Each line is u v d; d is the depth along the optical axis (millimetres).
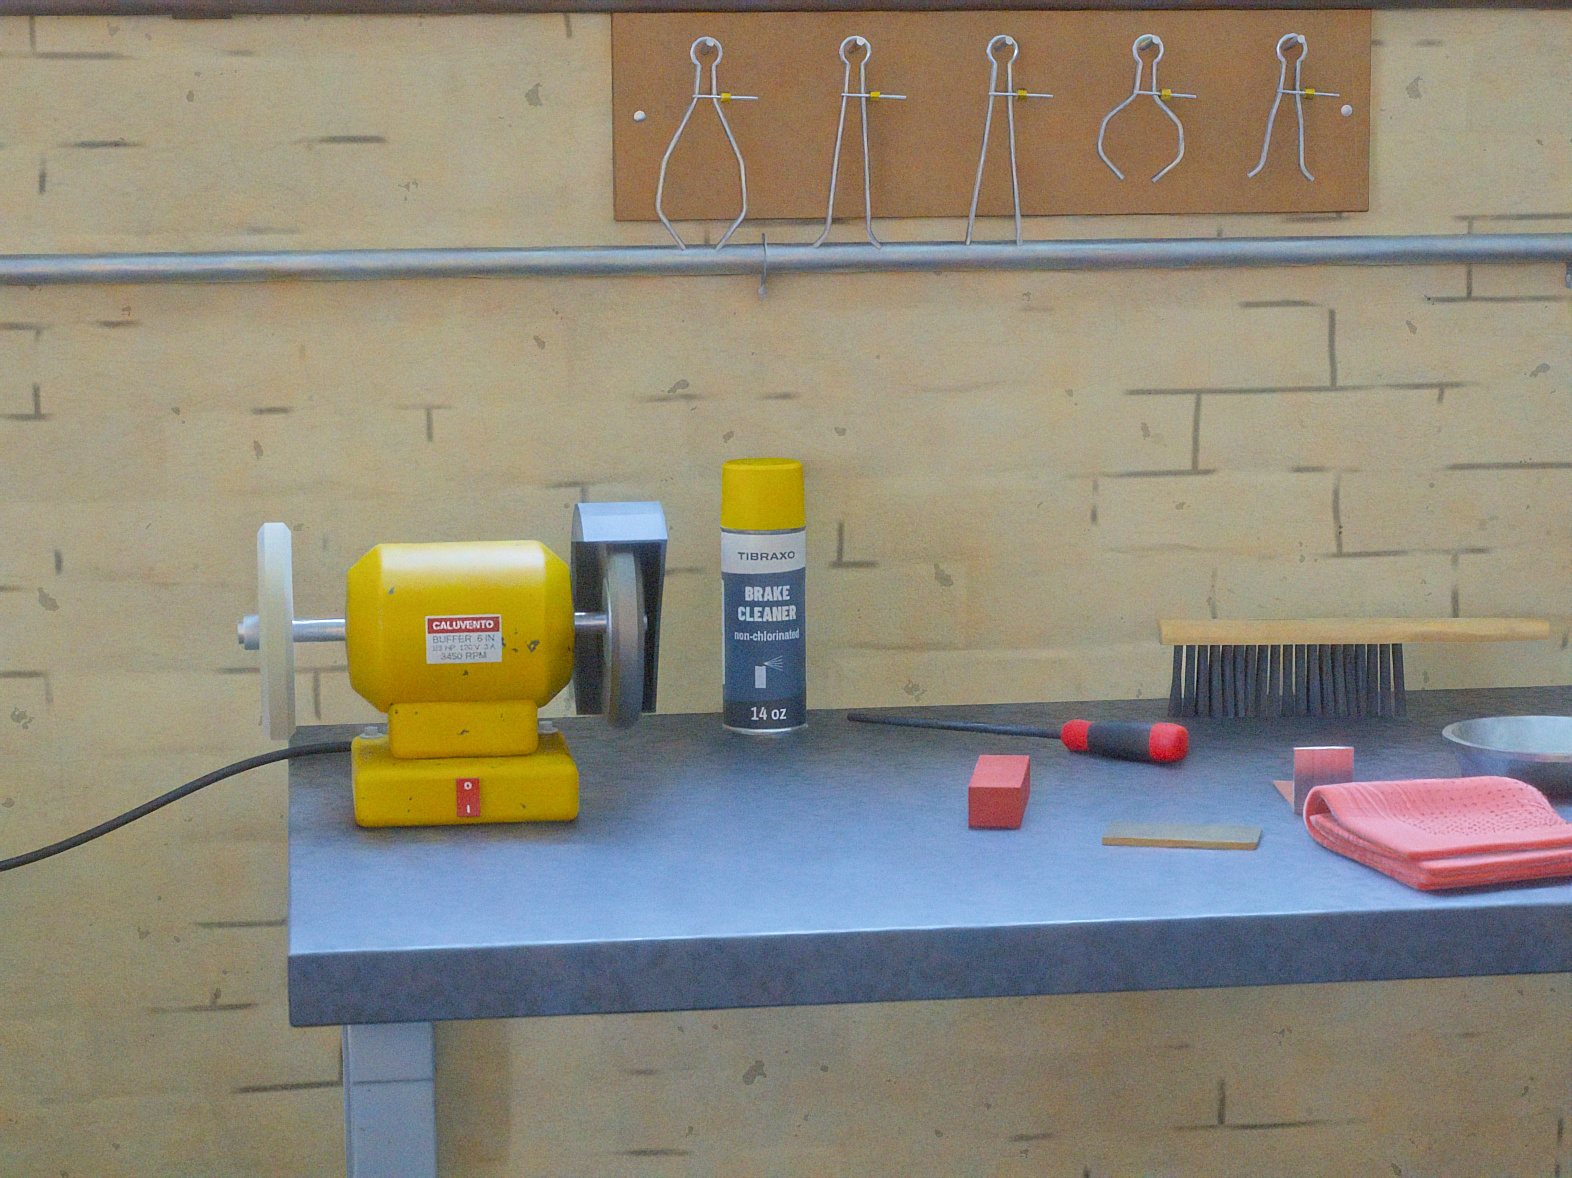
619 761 2616
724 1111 2883
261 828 2799
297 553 2773
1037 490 2846
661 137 2750
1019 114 2785
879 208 2781
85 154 2708
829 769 2580
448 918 2135
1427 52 2839
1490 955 2155
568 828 2386
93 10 2672
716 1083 2878
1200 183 2813
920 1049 2898
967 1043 2903
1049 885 2210
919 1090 2903
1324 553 2886
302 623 2425
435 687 2402
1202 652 2769
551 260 2740
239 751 2788
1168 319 2841
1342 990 2940
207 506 2758
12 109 2696
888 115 2772
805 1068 2887
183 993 2809
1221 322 2847
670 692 2828
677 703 2830
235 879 2802
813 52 2757
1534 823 2278
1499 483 2897
